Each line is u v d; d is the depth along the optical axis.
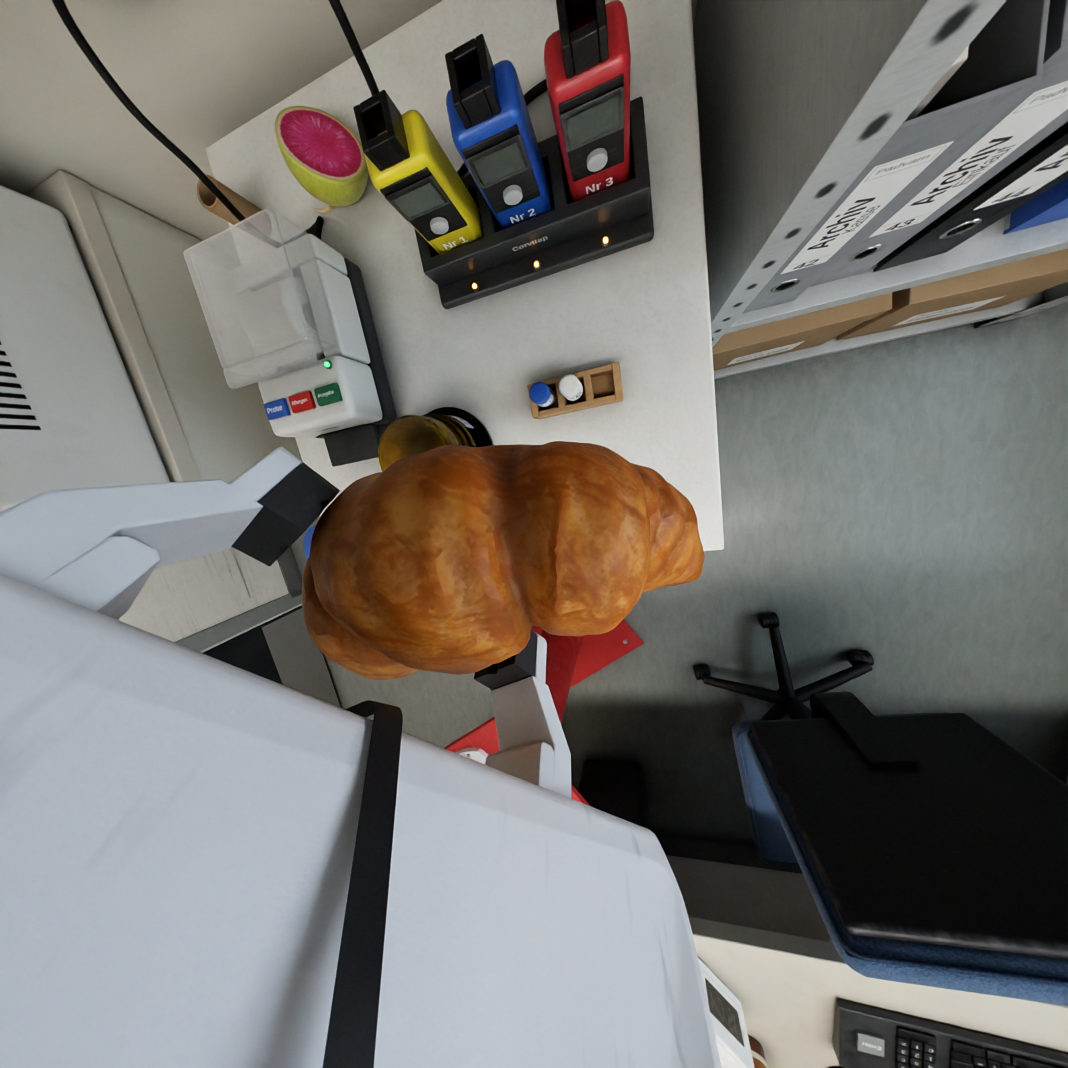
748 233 0.324
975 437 0.955
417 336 0.415
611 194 0.294
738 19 0.295
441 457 0.072
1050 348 0.877
